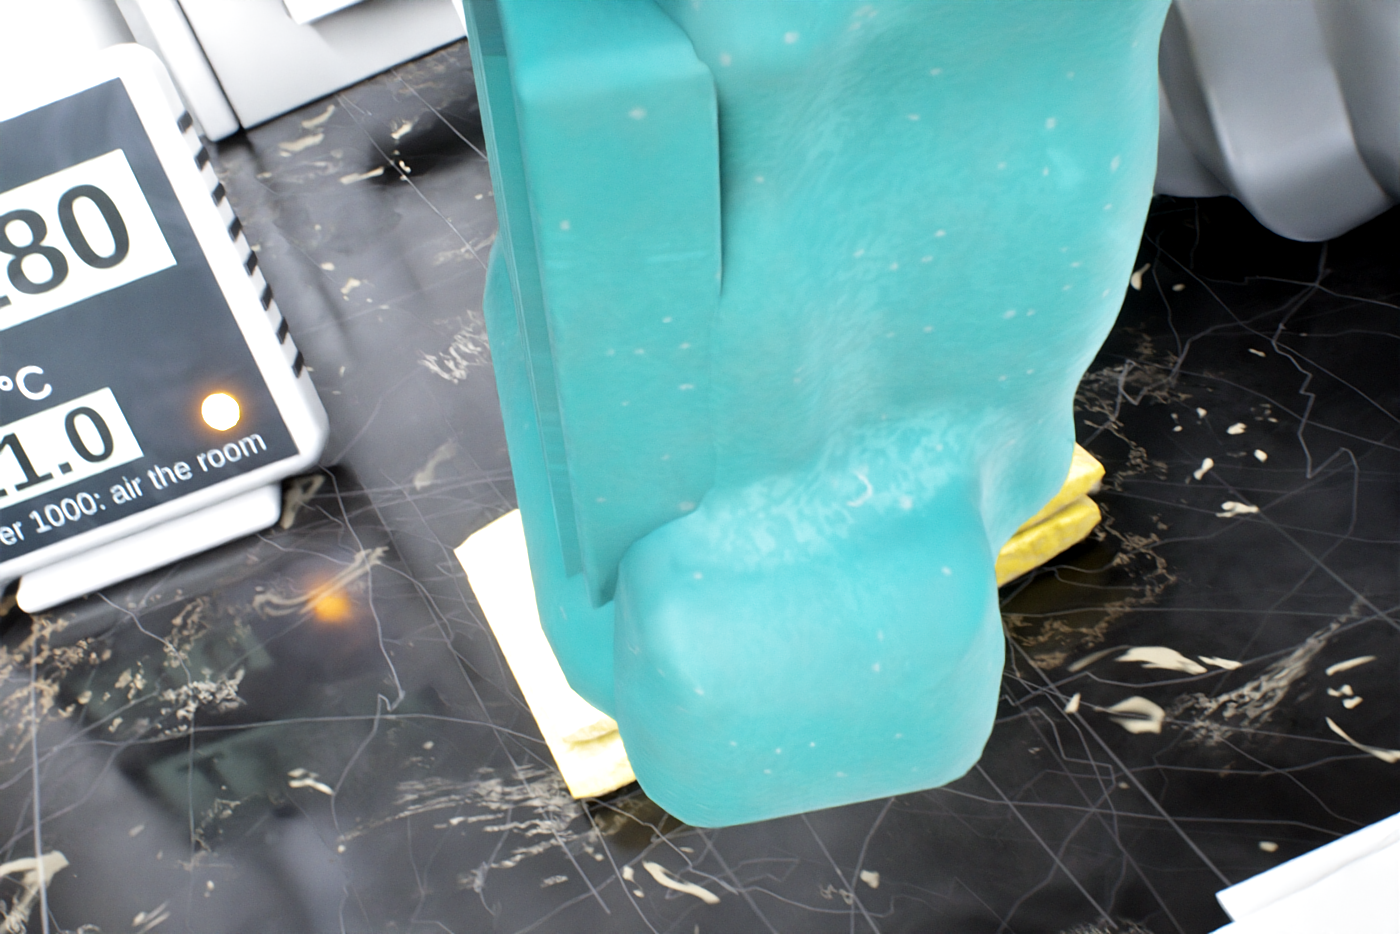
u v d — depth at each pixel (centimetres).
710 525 7.2
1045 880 26.9
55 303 39.2
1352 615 29.0
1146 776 27.8
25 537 41.0
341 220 52.8
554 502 7.3
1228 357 35.0
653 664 7.2
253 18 59.0
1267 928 24.7
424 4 60.1
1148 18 5.8
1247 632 29.4
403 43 60.5
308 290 49.9
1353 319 34.7
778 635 7.1
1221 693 28.6
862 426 7.1
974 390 7.1
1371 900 24.5
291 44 59.7
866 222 6.2
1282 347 34.7
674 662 7.1
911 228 6.3
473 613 36.3
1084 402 35.3
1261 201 33.8
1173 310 36.7
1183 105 33.7
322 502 41.3
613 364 6.3
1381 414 32.4
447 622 36.3
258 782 34.4
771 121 5.6
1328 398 33.2
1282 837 26.2
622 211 5.7
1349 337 34.3
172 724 36.6
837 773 7.5
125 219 38.6
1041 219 6.3
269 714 35.9
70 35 57.7
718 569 7.1
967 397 7.1
